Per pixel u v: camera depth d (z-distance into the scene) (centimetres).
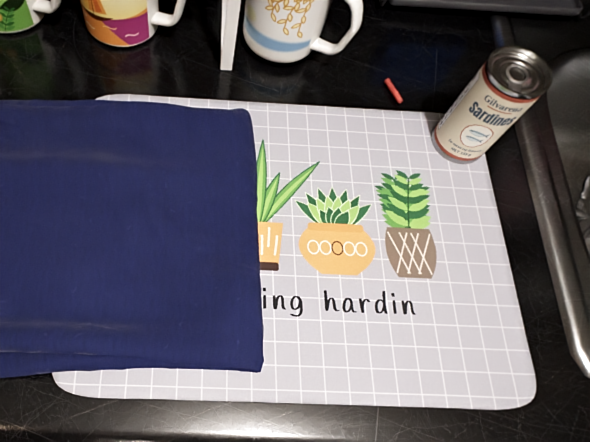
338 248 40.0
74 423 34.1
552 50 49.8
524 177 44.2
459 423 35.7
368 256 39.9
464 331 38.0
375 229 40.9
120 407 34.7
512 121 38.7
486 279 39.8
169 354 34.0
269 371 36.0
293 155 43.2
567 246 41.0
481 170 43.8
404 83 47.4
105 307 36.1
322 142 43.9
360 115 45.3
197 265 37.9
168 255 38.2
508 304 39.1
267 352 36.5
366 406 35.8
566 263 40.4
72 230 38.2
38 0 45.4
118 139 41.6
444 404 35.8
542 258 41.2
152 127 41.8
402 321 38.0
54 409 34.4
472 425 35.7
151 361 34.4
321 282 38.8
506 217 42.5
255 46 45.8
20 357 34.4
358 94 46.6
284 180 42.2
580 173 62.9
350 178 42.6
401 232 40.9
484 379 36.7
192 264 38.0
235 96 45.6
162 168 40.3
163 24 45.5
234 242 38.7
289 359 36.4
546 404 36.6
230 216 39.7
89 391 34.7
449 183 43.0
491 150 45.1
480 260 40.4
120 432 34.2
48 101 43.3
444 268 39.9
